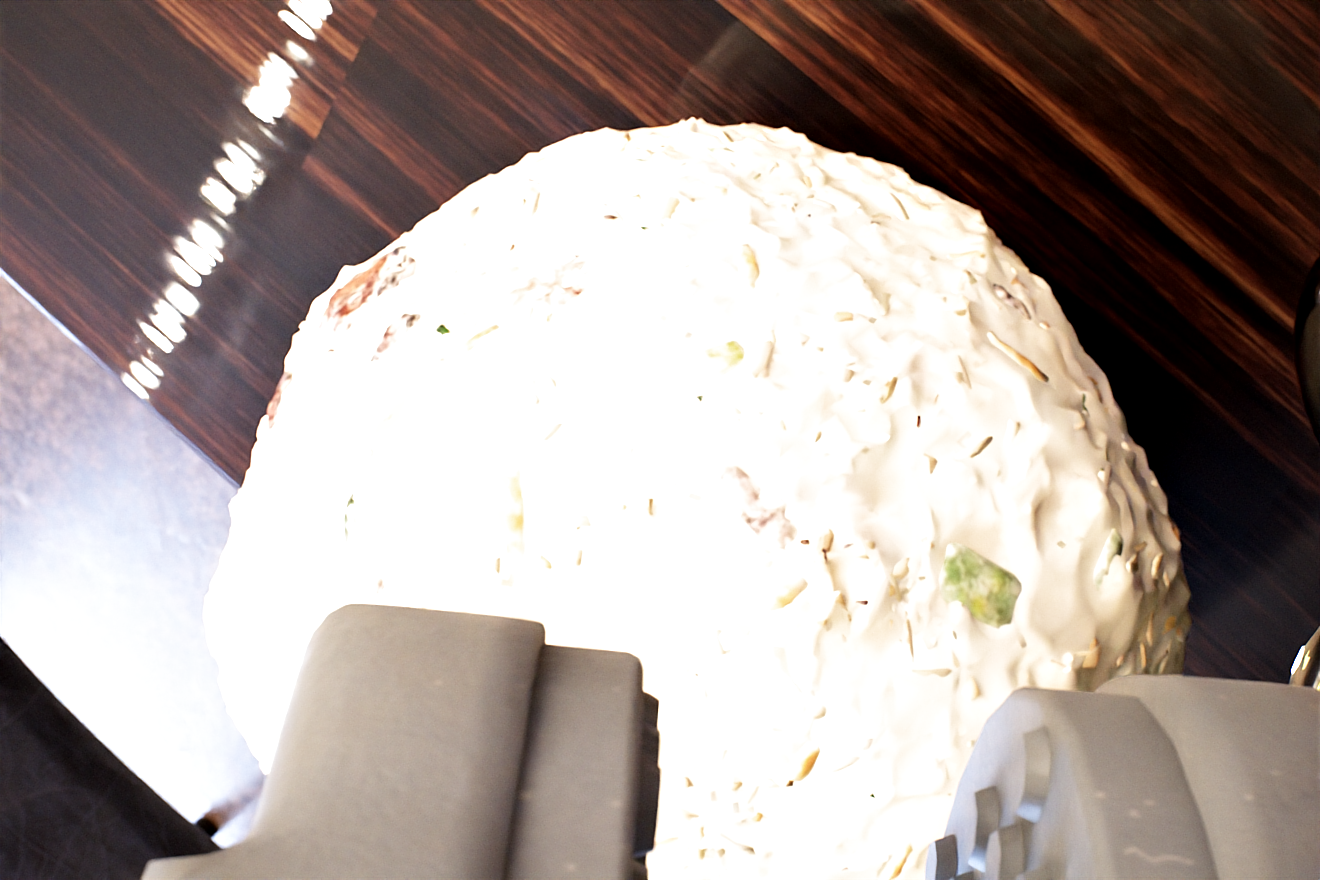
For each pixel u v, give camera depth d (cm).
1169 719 5.8
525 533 18.3
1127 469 20.5
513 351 18.9
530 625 6.1
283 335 32.4
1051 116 23.6
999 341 19.7
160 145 31.7
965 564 18.7
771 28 24.9
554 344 18.8
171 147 31.6
